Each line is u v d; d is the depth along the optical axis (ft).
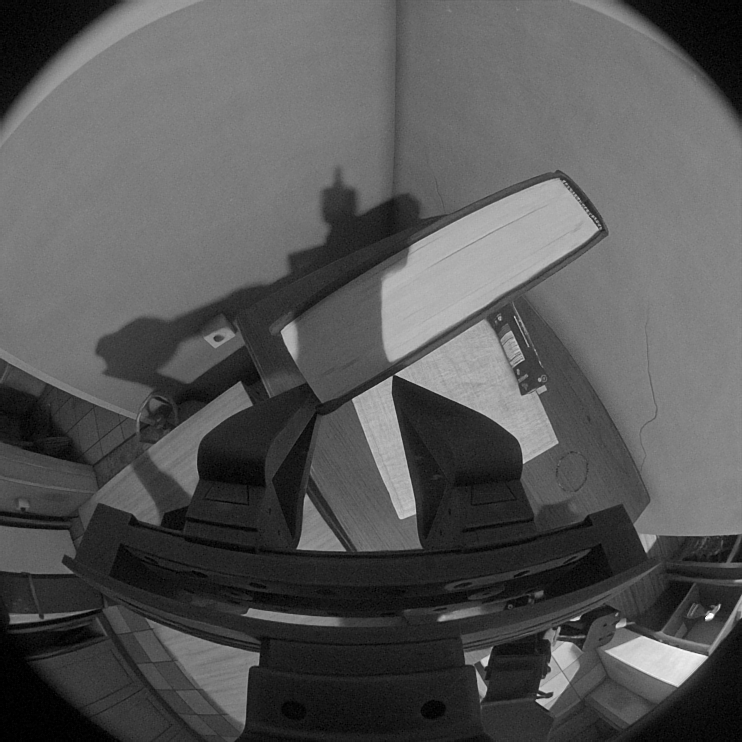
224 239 1.836
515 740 0.254
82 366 1.744
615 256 0.938
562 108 0.696
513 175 1.189
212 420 1.581
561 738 1.493
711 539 2.135
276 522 0.252
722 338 0.561
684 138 0.326
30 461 2.133
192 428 1.566
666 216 0.604
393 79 1.302
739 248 0.345
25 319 1.035
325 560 0.186
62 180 0.699
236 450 0.231
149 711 1.434
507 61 0.700
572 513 1.235
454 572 0.178
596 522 0.196
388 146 1.833
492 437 0.253
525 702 0.358
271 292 2.609
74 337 1.503
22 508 1.895
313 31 0.810
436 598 0.225
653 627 2.293
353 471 1.353
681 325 0.753
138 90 0.629
